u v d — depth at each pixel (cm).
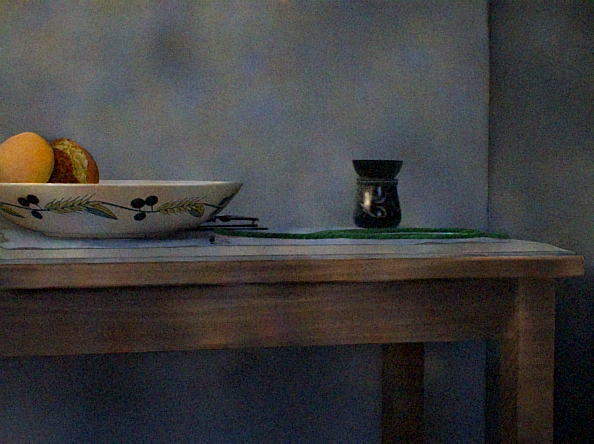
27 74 182.9
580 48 174.9
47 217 146.6
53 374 185.3
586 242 173.6
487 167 204.4
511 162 194.9
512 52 194.4
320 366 197.2
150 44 187.9
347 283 147.1
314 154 195.8
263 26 192.8
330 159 196.6
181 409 191.0
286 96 194.2
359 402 199.3
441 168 202.0
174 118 189.3
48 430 185.4
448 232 175.7
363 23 197.5
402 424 192.0
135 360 188.8
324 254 144.0
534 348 153.5
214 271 139.1
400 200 200.2
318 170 196.1
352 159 197.7
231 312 143.2
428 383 202.6
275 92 193.7
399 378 191.6
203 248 141.9
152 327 140.6
